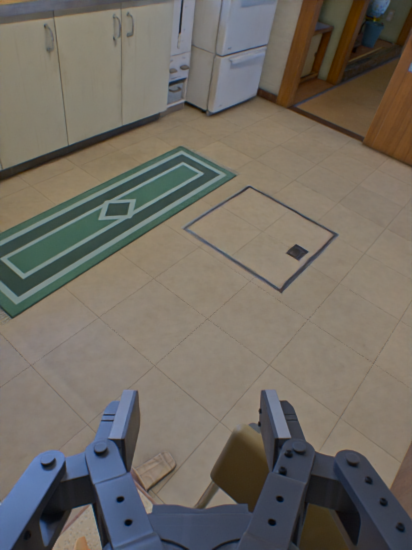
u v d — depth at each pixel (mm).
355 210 2471
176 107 3104
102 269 1856
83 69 2174
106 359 1532
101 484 126
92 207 2153
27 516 120
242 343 1666
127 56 2354
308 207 2426
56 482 136
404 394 1590
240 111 3278
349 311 1869
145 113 2741
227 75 2929
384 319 1862
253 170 2645
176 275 1889
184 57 2848
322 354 1678
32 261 1826
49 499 140
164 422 1389
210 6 2623
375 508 123
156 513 124
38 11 1793
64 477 142
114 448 149
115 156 2552
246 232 2182
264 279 1946
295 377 1583
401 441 1448
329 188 2612
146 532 110
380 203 2566
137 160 2551
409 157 2949
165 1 2342
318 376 1600
